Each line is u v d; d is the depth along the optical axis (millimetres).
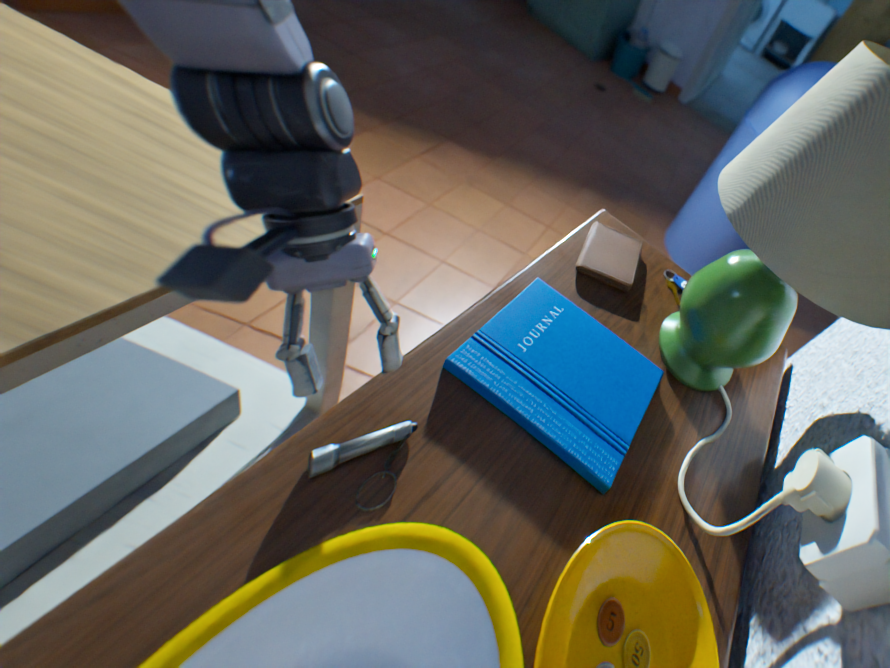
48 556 754
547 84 2735
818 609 377
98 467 748
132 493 812
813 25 5618
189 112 270
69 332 431
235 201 291
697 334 514
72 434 763
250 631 292
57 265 455
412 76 2165
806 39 6035
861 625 337
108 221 493
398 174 1684
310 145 296
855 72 347
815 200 349
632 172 2443
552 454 447
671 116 3270
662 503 463
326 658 316
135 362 839
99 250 473
